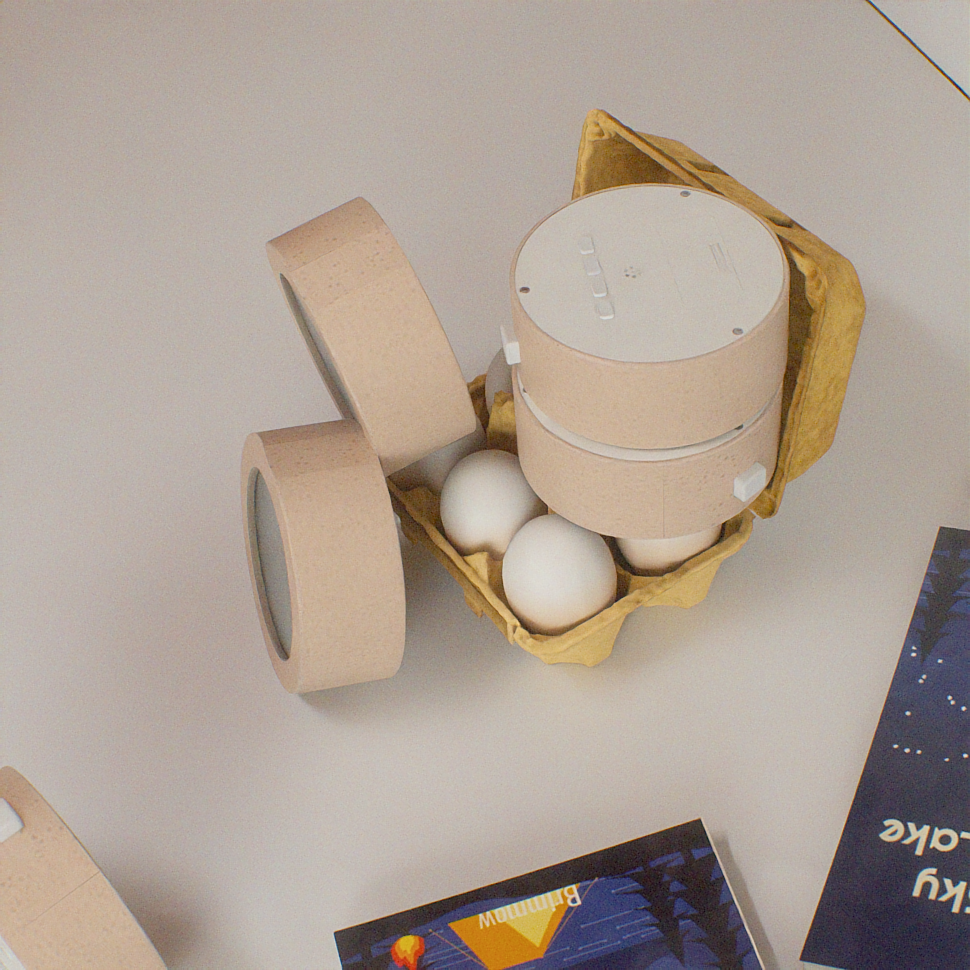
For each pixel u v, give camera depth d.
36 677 0.812
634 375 0.671
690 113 1.028
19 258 1.043
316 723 0.768
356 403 0.710
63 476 0.903
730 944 0.646
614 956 0.651
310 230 0.730
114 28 1.216
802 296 0.762
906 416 0.834
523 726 0.749
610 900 0.668
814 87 1.027
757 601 0.774
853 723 0.721
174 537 0.860
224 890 0.716
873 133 0.988
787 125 1.005
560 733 0.743
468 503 0.762
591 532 0.739
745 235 0.710
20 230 1.063
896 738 0.696
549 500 0.733
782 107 1.018
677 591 0.760
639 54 1.080
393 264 0.711
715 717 0.735
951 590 0.742
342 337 0.705
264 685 0.787
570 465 0.707
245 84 1.132
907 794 0.677
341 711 0.770
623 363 0.669
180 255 1.016
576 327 0.683
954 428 0.824
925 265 0.905
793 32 1.071
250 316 0.966
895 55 1.038
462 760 0.742
